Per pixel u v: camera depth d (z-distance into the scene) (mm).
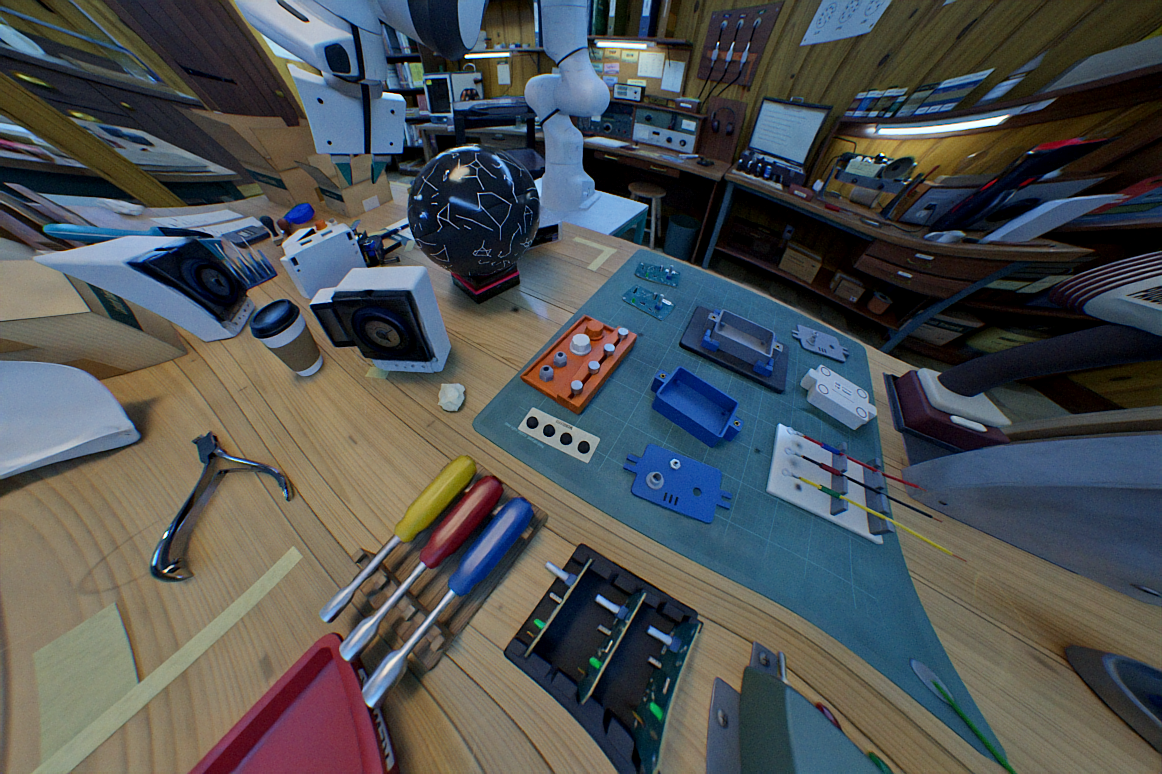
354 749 179
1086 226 1312
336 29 293
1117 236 1498
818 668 211
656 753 147
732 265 2404
